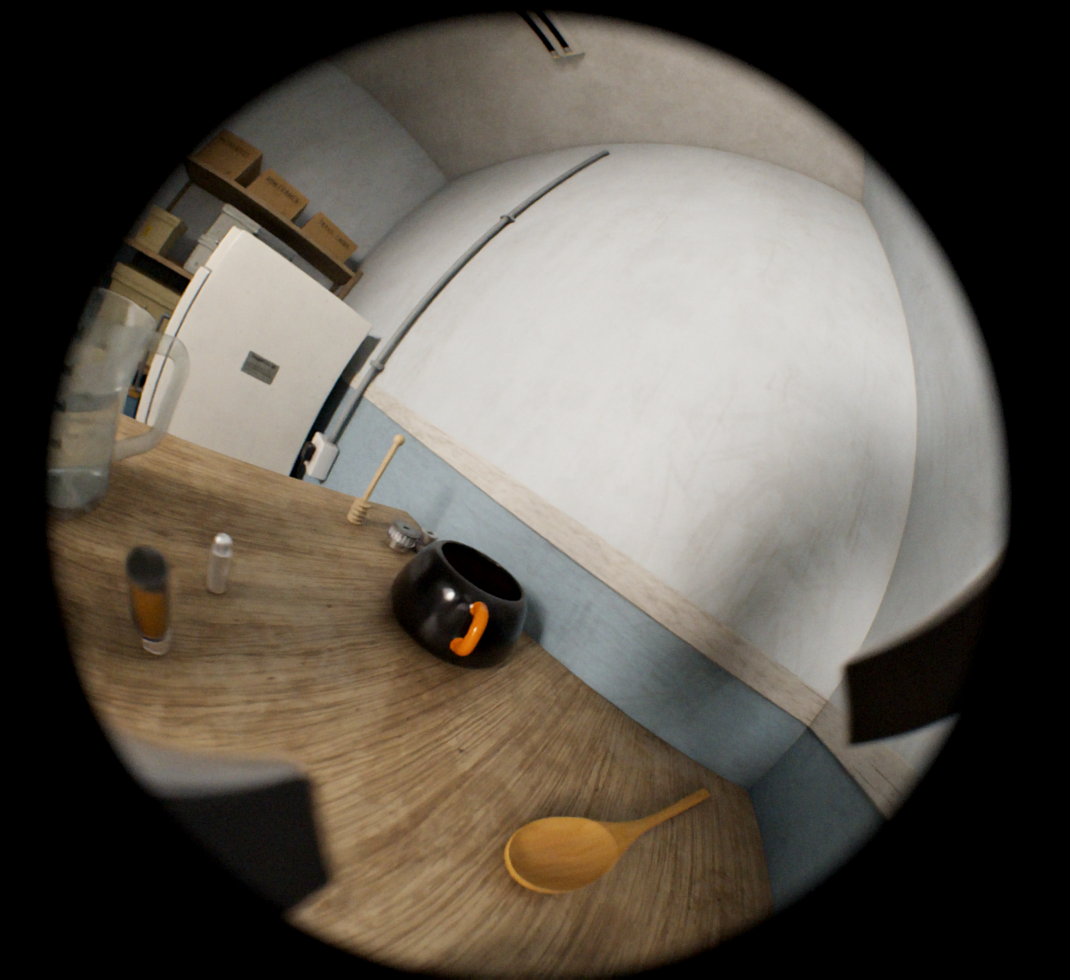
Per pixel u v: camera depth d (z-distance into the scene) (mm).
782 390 248
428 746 111
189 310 210
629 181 450
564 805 107
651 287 352
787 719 167
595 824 88
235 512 149
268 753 52
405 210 1162
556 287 429
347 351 574
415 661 169
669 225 365
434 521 413
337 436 594
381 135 628
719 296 302
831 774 68
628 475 312
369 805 61
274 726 65
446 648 174
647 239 377
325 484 591
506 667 227
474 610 177
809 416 228
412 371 534
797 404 237
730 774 173
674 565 271
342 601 172
